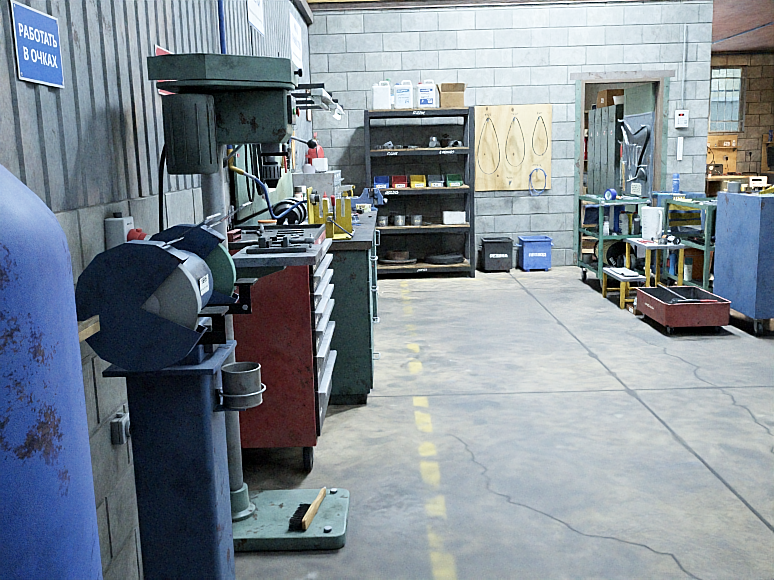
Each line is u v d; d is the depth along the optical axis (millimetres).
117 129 2327
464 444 3486
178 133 2297
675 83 8326
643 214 6564
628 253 6730
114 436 2189
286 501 2850
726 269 5623
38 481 378
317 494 2901
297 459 3370
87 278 1650
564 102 8365
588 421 3734
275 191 5238
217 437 1929
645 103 8673
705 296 5737
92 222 2092
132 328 1668
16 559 368
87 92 2100
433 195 8545
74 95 2008
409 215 8585
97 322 1532
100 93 2195
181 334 1670
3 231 359
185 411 1847
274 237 3172
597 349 5060
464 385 4366
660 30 8231
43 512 382
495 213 8577
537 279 7855
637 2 8183
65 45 1963
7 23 1651
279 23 5988
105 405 2148
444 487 3045
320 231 3441
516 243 8635
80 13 2066
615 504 2858
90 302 1659
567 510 2822
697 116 8385
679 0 8178
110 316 1664
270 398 3117
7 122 1650
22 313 365
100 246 2145
